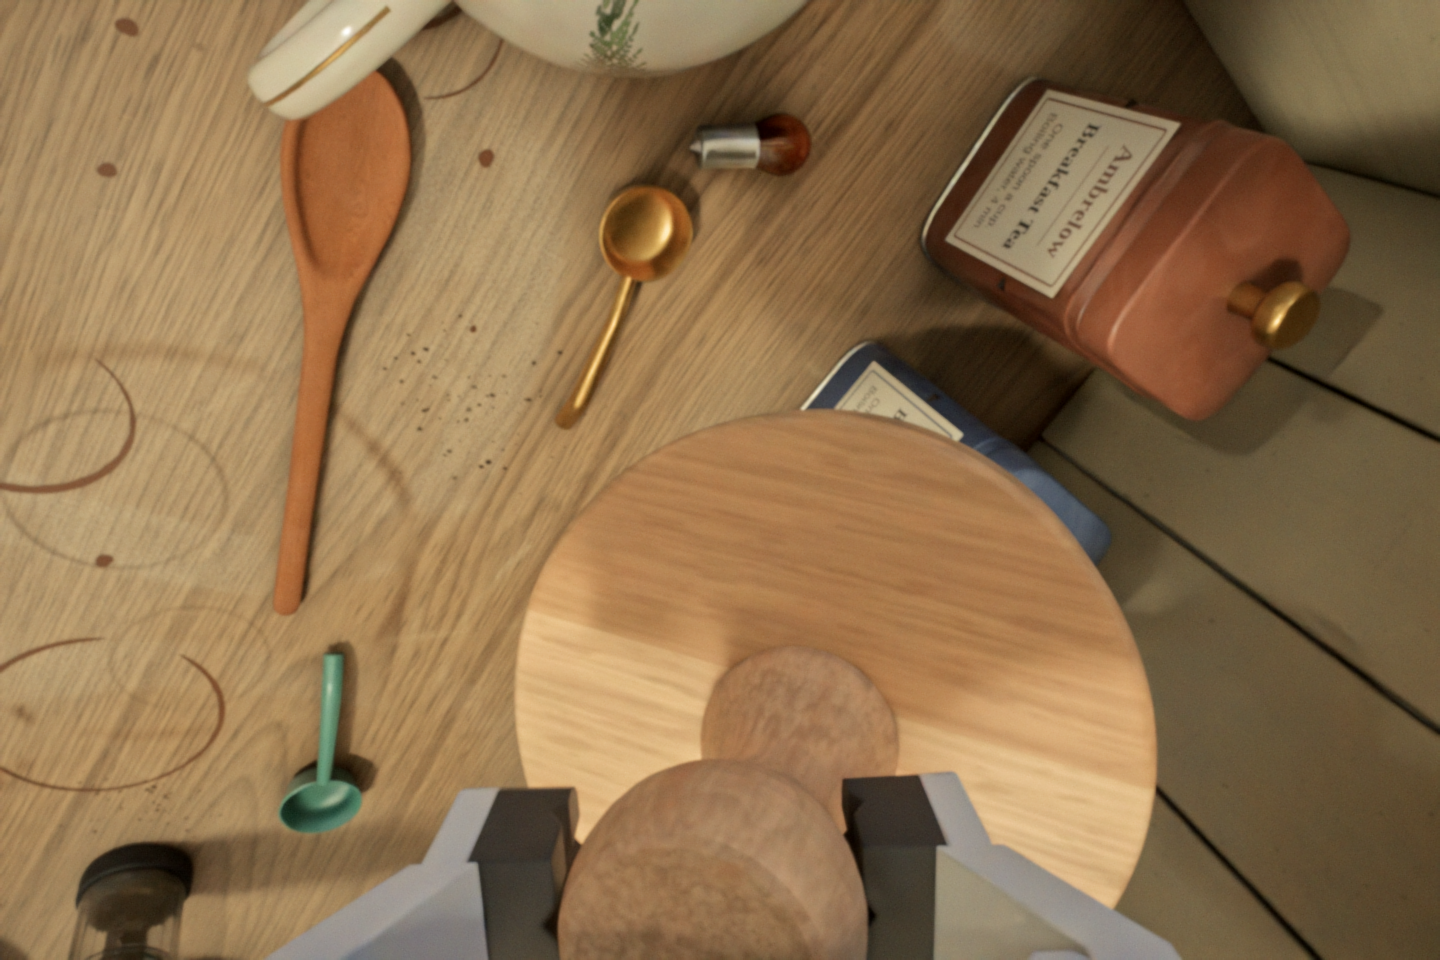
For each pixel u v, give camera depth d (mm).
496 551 394
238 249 289
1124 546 431
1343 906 320
